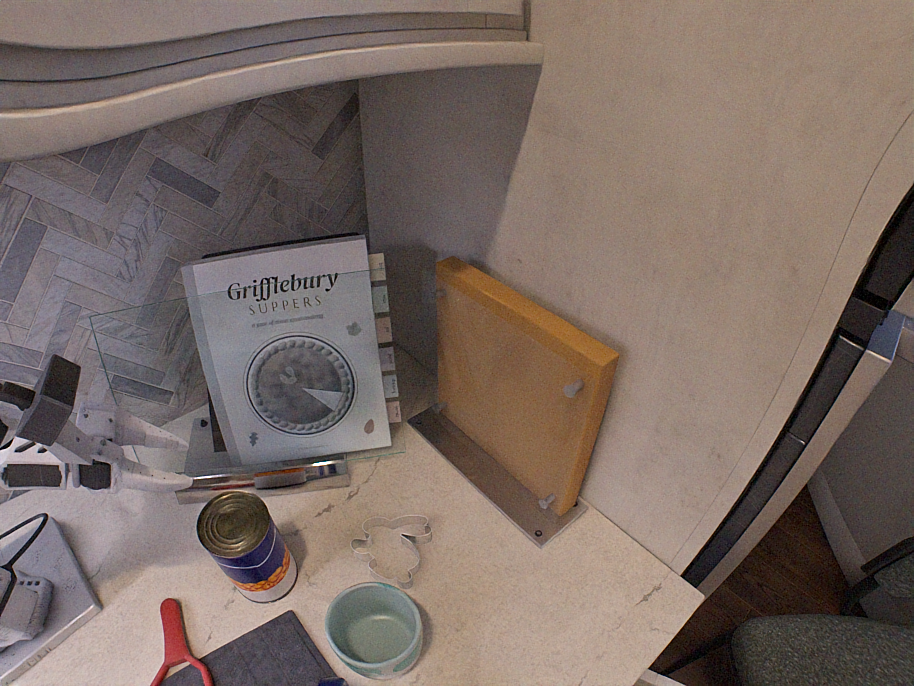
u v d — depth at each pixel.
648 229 0.354
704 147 0.286
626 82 0.309
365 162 0.651
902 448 1.107
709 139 0.280
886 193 0.204
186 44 0.210
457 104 0.461
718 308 0.330
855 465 1.286
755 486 0.399
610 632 0.417
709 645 0.870
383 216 0.670
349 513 0.538
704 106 0.271
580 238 0.414
